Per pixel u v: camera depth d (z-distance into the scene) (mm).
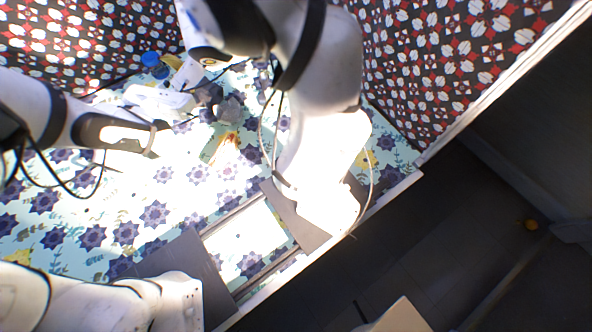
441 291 1495
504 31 522
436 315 1446
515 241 1611
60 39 878
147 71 1109
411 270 1540
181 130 988
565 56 1161
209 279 741
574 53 1131
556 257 1573
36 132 347
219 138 974
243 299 752
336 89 306
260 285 767
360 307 1460
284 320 1434
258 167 925
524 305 1468
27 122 330
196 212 858
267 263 792
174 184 898
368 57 915
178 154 946
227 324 729
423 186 1758
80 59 958
